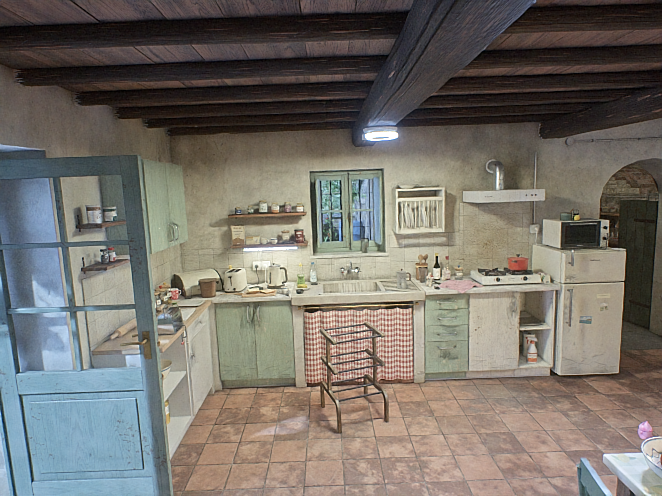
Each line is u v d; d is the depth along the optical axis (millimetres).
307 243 4156
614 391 3659
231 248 4135
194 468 2851
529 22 1575
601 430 3101
